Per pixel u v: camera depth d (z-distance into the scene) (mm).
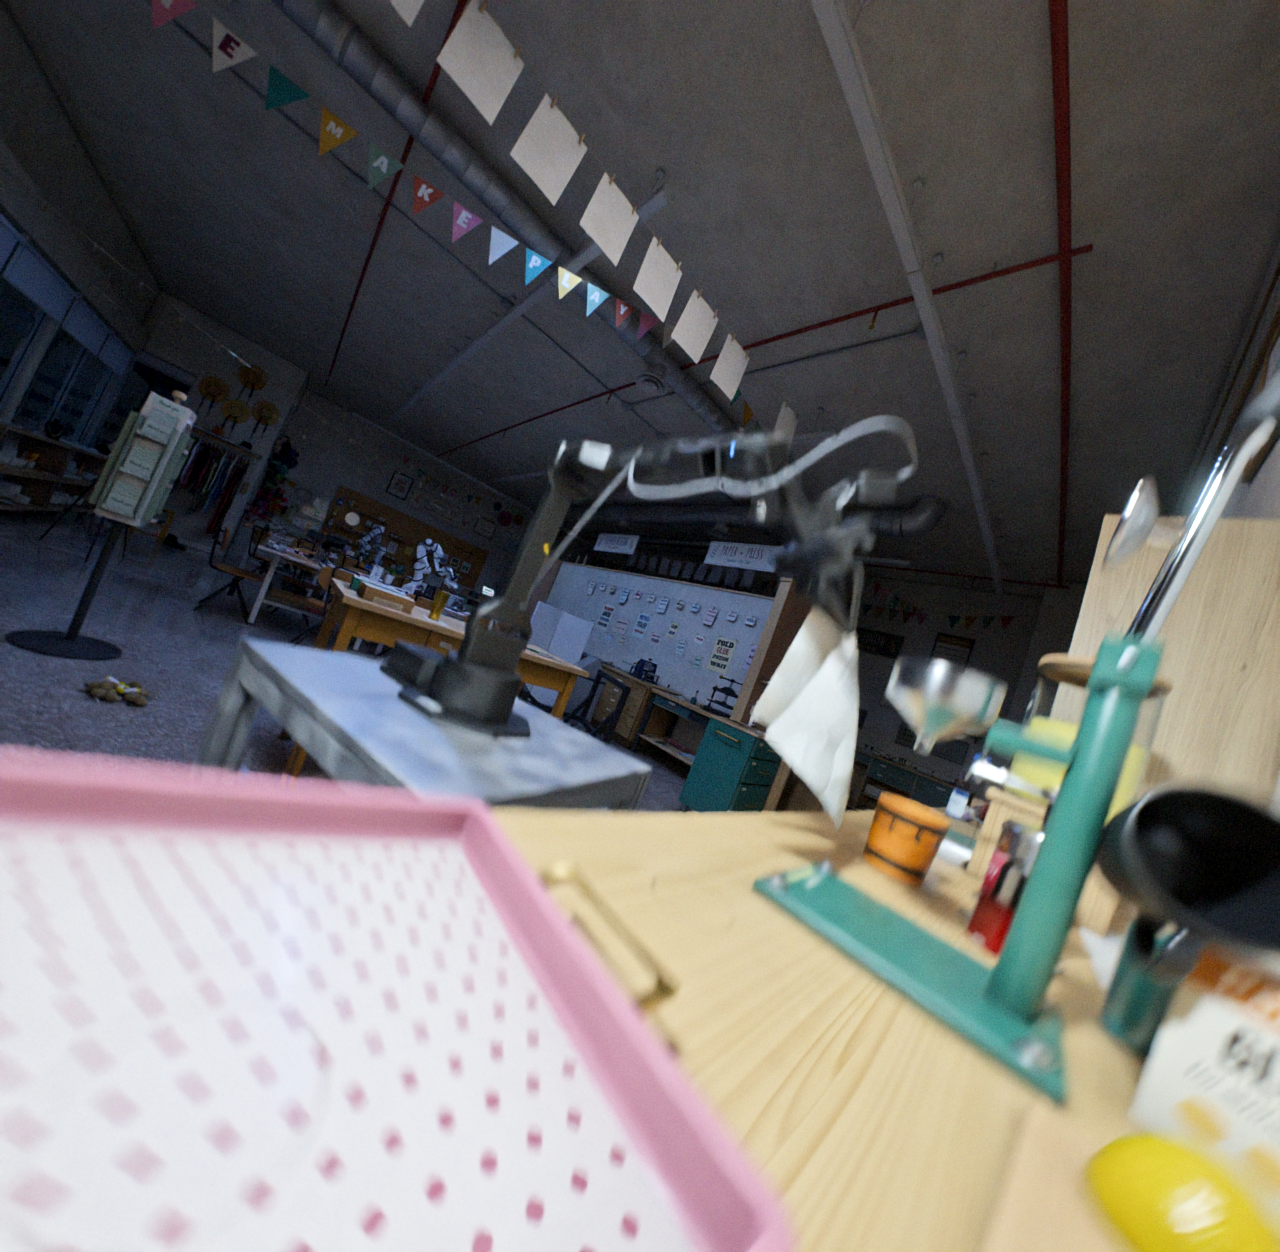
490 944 181
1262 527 751
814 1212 121
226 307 5714
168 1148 82
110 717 1598
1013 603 5572
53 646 1882
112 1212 70
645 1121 123
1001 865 433
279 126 2651
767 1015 205
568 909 238
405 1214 87
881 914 354
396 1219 86
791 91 1696
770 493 434
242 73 2351
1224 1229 113
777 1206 96
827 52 1535
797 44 1543
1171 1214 120
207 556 6416
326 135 1802
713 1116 115
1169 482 2845
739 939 267
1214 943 193
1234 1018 193
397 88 2061
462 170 2382
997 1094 196
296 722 476
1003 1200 131
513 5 1703
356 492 9008
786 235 2338
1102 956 464
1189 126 1329
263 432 6960
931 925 397
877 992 256
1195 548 266
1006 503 3881
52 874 127
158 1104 88
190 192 3567
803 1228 115
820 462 4522
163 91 2617
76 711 1537
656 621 6010
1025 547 4439
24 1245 63
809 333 2963
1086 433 2778
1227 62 1166
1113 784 260
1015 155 1612
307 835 199
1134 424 2551
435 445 8962
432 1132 105
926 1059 207
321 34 1854
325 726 447
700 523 6708
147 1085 90
